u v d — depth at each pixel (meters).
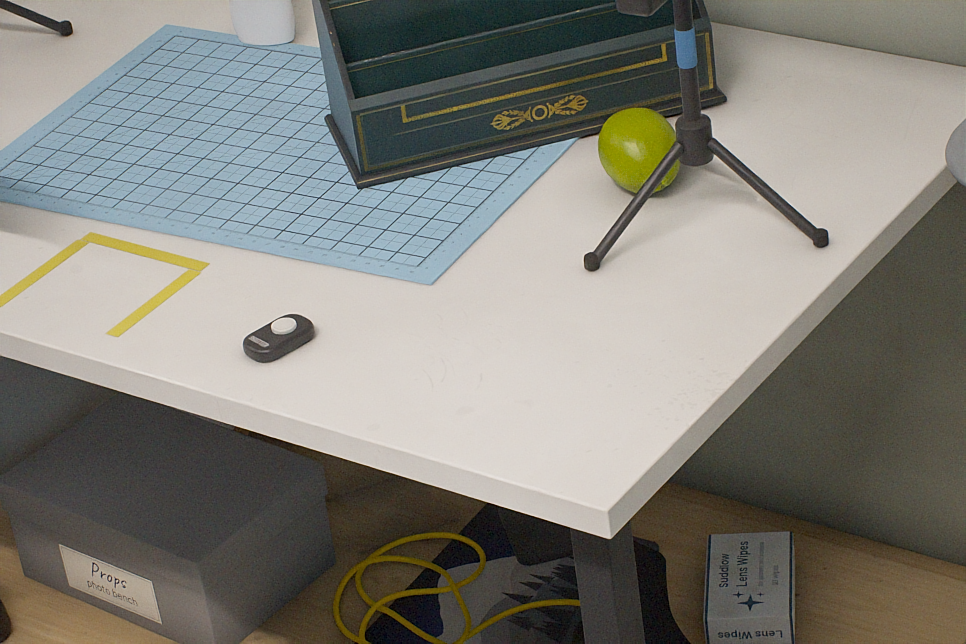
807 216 2.046
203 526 2.471
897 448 2.458
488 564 2.552
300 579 2.551
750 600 2.408
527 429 1.859
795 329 1.937
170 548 2.449
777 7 2.288
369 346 1.971
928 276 2.340
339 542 2.614
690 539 2.550
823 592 2.462
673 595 2.484
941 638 2.390
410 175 2.163
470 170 2.162
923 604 2.431
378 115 2.137
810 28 2.280
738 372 1.885
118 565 2.516
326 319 2.009
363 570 2.569
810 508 2.556
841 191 2.070
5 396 2.887
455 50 2.168
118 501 2.521
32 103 2.361
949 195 2.285
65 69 2.409
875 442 2.469
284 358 1.972
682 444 1.836
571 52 2.157
